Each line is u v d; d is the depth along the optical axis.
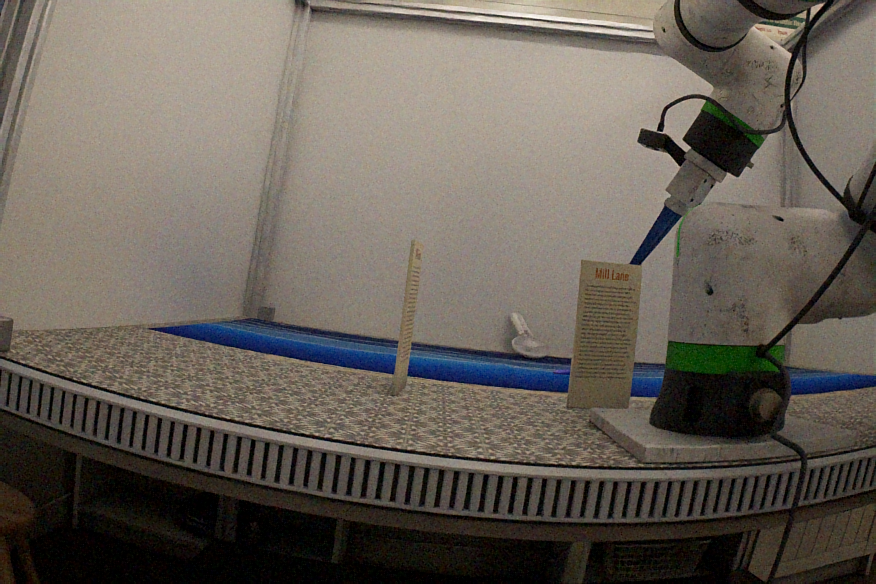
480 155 1.938
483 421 0.726
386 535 2.056
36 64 0.740
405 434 0.618
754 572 1.494
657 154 1.895
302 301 1.842
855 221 0.636
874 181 0.624
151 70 1.139
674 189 0.922
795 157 1.814
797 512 0.497
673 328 0.683
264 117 1.860
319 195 1.936
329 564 1.527
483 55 2.033
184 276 1.361
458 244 1.862
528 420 0.753
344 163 1.961
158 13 1.144
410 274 0.892
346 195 1.930
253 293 1.828
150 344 0.944
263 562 1.471
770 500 0.476
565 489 0.506
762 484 0.484
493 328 1.780
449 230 1.876
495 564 1.980
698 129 0.920
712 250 0.665
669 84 1.958
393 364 1.190
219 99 1.491
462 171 1.927
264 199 1.903
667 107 1.002
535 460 0.550
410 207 1.905
